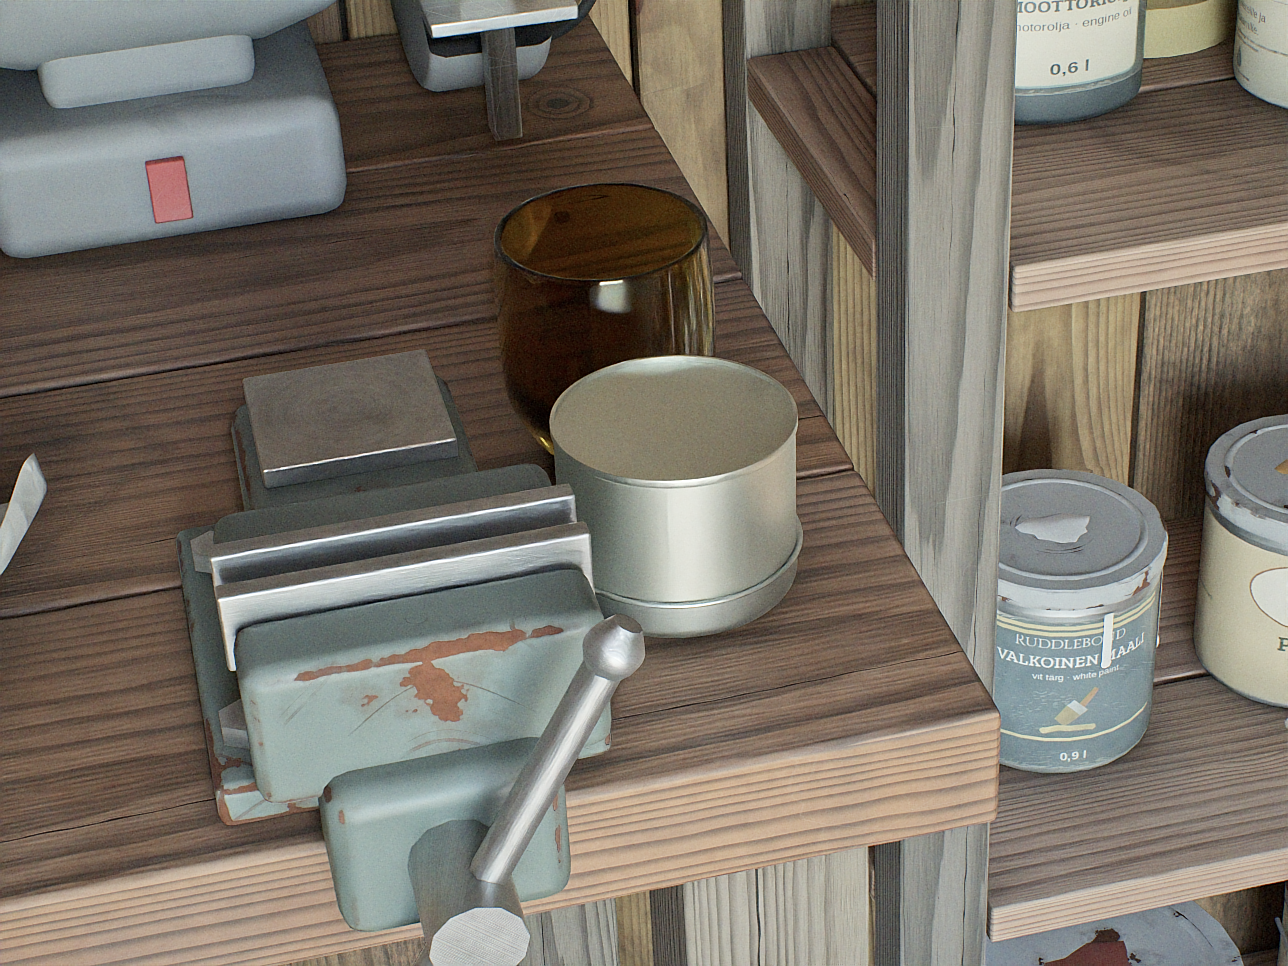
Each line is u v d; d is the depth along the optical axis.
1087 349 1.491
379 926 0.692
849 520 0.893
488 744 0.684
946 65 1.020
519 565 0.690
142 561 0.894
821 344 1.384
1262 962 1.785
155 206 1.075
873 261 1.118
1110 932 1.574
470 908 0.649
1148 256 1.095
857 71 1.263
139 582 0.883
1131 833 1.326
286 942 0.778
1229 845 1.315
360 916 0.689
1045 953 1.562
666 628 0.830
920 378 1.098
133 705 0.824
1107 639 1.319
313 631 0.671
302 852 0.762
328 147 1.089
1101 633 1.316
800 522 0.862
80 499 0.930
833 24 1.310
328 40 1.279
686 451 0.817
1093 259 1.089
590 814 0.780
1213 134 1.181
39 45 1.054
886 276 1.101
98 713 0.821
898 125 1.046
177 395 0.989
